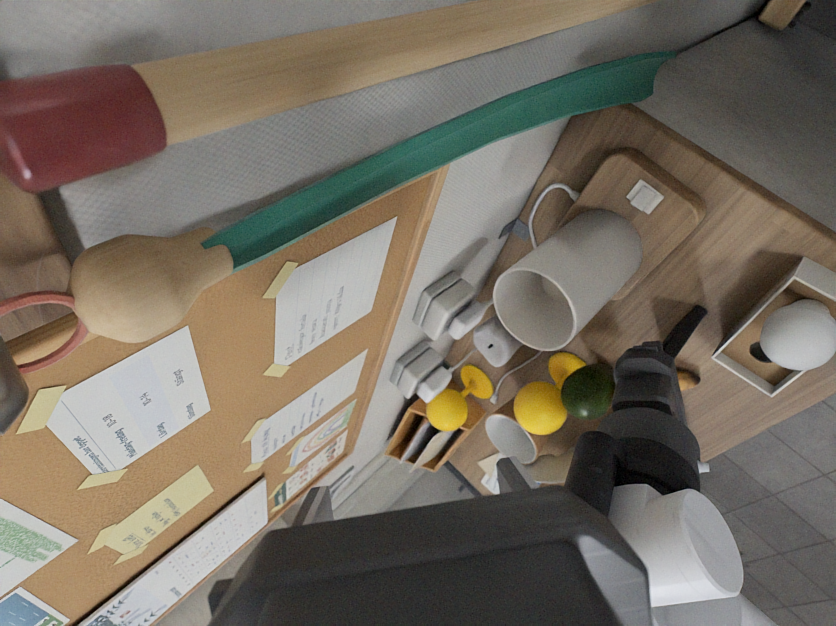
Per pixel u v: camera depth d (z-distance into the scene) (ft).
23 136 0.383
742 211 1.684
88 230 0.713
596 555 0.415
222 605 0.419
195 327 0.990
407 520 0.460
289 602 0.381
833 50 3.170
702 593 0.984
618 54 1.878
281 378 1.470
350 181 0.838
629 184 1.795
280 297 1.152
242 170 0.856
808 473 4.974
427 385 2.454
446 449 3.881
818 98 2.508
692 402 2.184
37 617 1.326
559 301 1.810
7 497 0.910
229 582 0.469
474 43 0.750
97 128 0.417
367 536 0.442
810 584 5.605
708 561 0.981
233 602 0.404
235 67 0.499
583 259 1.656
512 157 1.776
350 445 2.750
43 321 0.692
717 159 1.712
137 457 1.155
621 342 2.286
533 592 0.356
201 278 0.675
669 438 1.310
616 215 1.868
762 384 1.799
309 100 0.583
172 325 0.660
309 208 0.826
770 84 2.461
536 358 2.725
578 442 1.300
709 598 0.995
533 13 0.834
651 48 2.137
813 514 5.156
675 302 2.009
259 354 1.267
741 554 6.070
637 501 1.134
